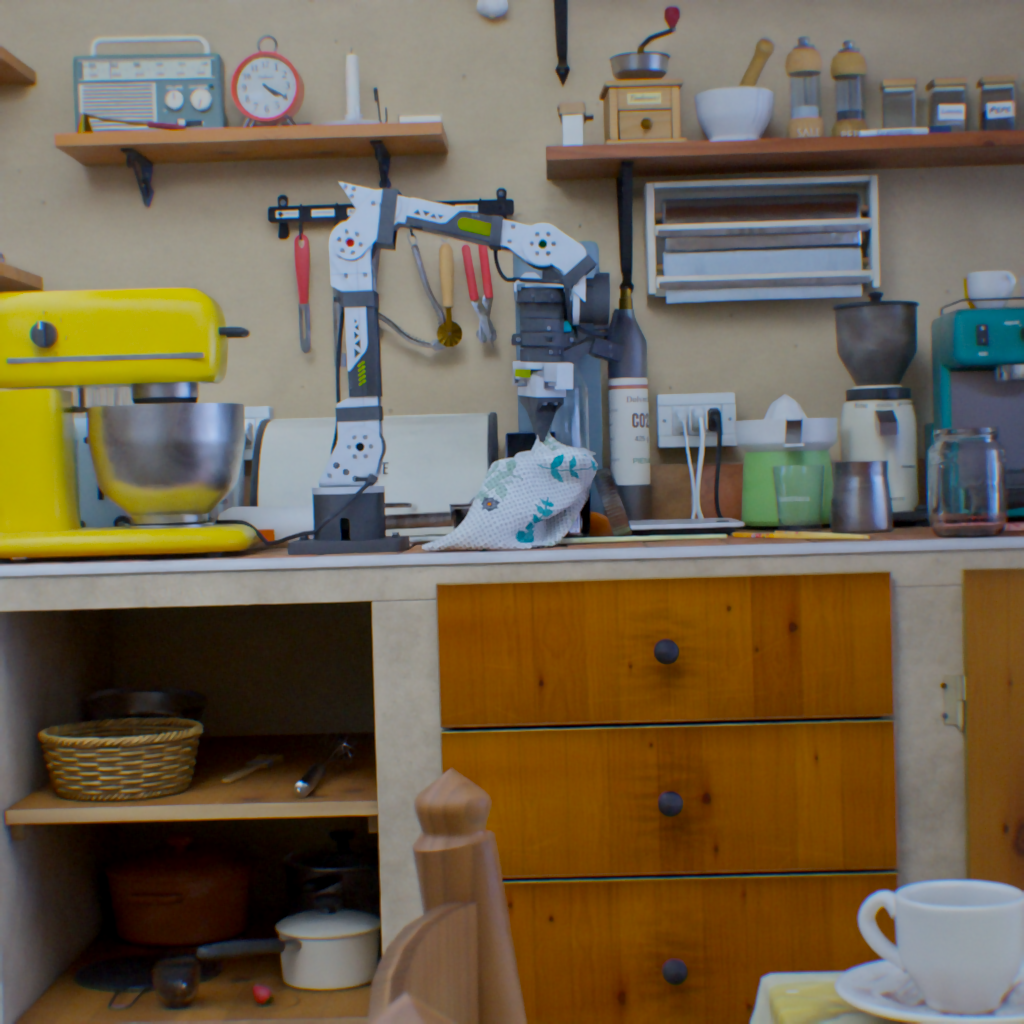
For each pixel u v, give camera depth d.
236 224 3.179
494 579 2.486
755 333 3.165
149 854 3.010
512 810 2.472
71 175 3.183
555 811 2.471
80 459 2.896
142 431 2.541
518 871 2.473
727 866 2.468
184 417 2.547
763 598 2.459
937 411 3.000
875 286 3.083
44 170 3.184
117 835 3.193
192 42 3.173
